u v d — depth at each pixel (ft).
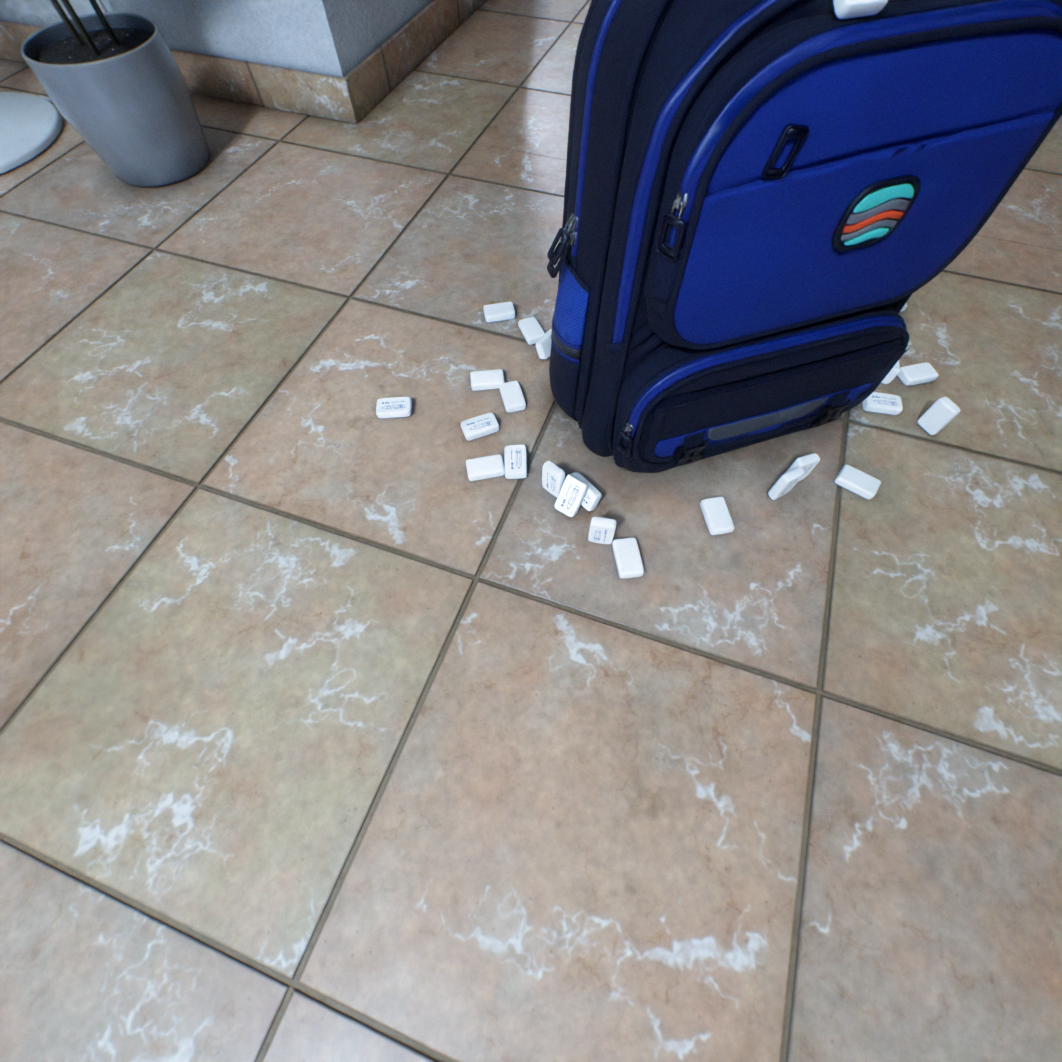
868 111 1.001
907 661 1.595
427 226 2.689
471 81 3.471
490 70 3.549
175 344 2.279
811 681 1.567
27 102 3.217
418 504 1.876
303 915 1.298
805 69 0.899
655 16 0.974
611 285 1.380
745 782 1.436
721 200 1.062
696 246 1.145
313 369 2.202
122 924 1.291
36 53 2.537
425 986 1.231
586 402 1.845
